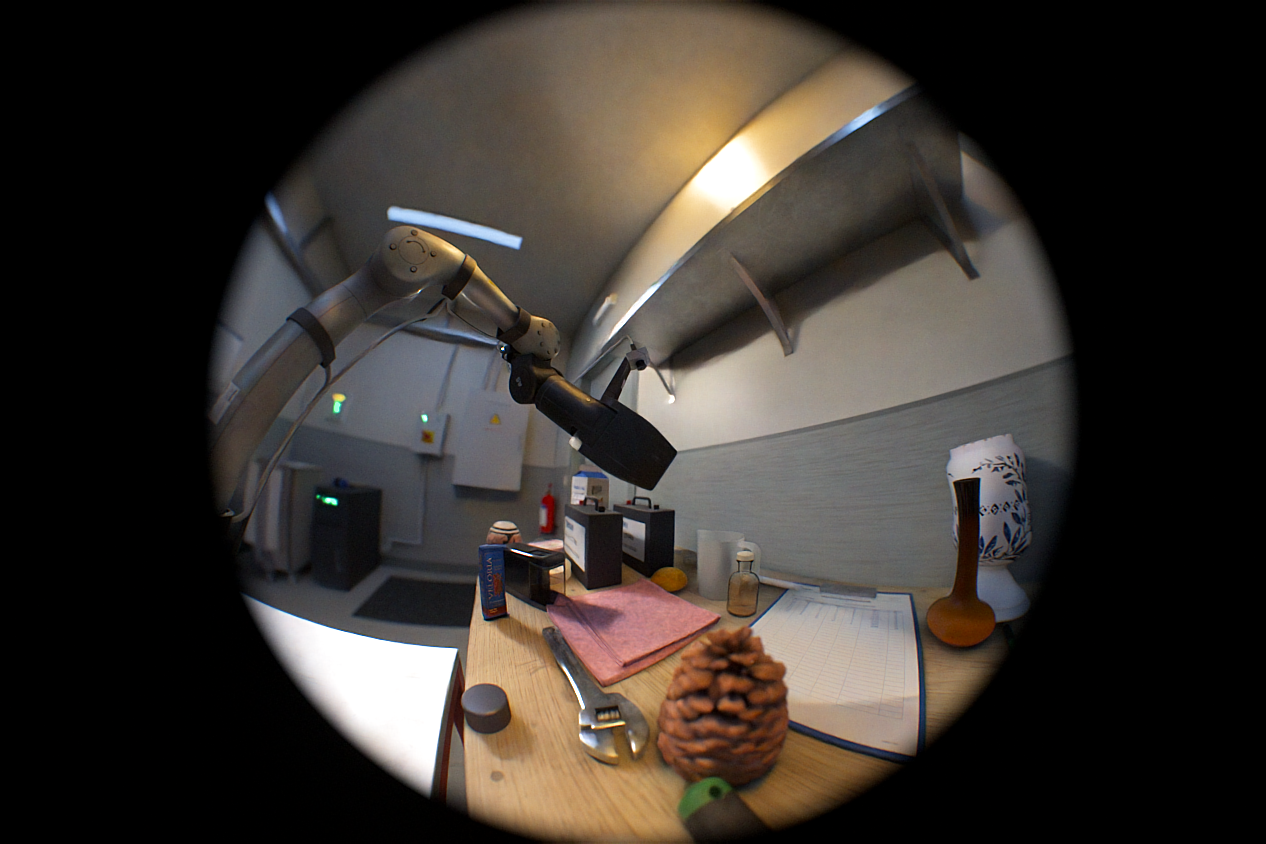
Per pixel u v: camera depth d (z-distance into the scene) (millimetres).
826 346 409
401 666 86
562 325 2671
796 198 269
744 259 438
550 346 334
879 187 178
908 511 227
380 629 524
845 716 53
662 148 851
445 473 1753
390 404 1526
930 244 183
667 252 1108
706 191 874
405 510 1433
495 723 64
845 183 204
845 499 332
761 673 73
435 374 1855
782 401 493
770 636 192
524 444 2286
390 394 1537
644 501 893
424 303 1836
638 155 901
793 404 467
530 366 309
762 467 509
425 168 650
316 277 654
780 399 498
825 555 333
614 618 257
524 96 452
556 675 141
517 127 623
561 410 297
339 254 848
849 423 353
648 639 210
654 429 274
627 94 527
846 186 208
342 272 992
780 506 447
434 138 492
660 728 76
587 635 215
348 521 790
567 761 51
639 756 59
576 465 1860
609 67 371
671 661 176
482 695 80
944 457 192
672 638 210
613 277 1894
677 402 833
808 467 413
